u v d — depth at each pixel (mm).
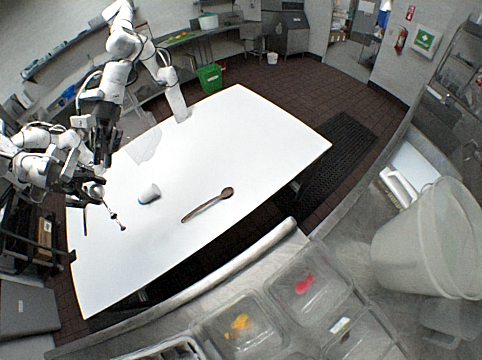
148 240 598
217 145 831
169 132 933
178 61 2626
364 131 1792
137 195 718
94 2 1049
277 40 2835
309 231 1266
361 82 2550
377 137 1723
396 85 1926
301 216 1331
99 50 1635
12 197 773
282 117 906
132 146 914
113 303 453
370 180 476
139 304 796
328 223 423
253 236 1299
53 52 1122
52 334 684
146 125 2267
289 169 715
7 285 466
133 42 302
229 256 1230
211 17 1948
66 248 1296
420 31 963
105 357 247
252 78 2696
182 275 1157
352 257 371
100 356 245
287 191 1482
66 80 1551
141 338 305
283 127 860
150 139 923
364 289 317
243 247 1259
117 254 568
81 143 658
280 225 441
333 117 1963
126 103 2296
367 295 306
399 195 399
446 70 979
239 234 1319
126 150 902
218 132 883
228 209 645
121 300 475
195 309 361
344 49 3819
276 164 736
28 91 1135
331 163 1585
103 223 650
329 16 2134
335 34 3615
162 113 2380
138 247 583
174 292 1084
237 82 2652
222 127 902
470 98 651
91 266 534
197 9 2038
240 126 892
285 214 1363
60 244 1321
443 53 888
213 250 1265
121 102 345
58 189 266
